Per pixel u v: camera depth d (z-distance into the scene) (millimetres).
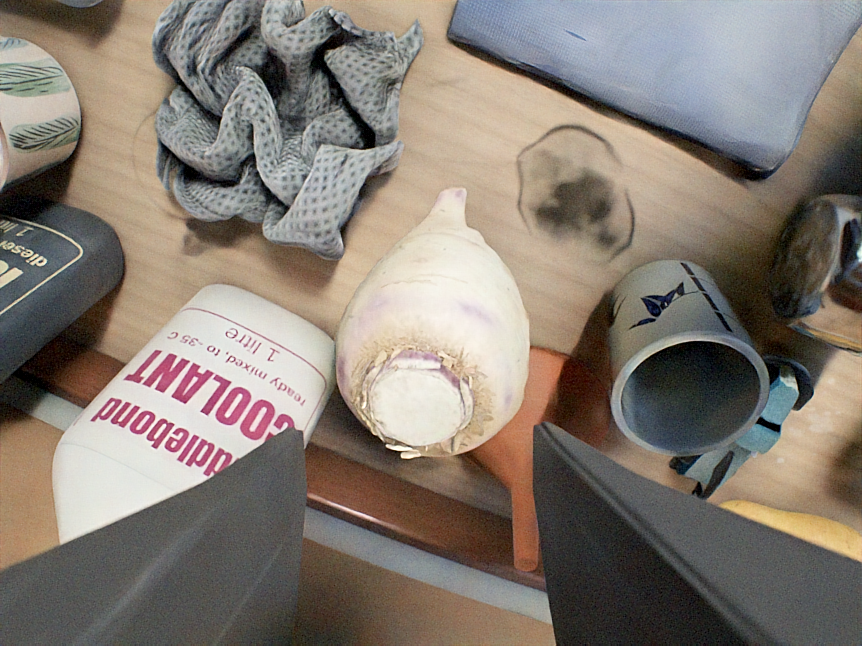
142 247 393
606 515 61
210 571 54
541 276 352
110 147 355
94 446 260
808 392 347
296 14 273
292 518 84
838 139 278
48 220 358
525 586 438
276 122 296
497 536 450
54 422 408
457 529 443
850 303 247
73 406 425
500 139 313
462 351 216
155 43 277
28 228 345
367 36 263
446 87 303
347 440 456
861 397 355
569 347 375
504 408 236
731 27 257
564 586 75
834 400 360
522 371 239
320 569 382
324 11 267
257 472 72
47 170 373
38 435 379
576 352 376
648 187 312
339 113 300
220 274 393
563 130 304
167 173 325
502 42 276
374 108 285
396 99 281
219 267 390
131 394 291
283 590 77
